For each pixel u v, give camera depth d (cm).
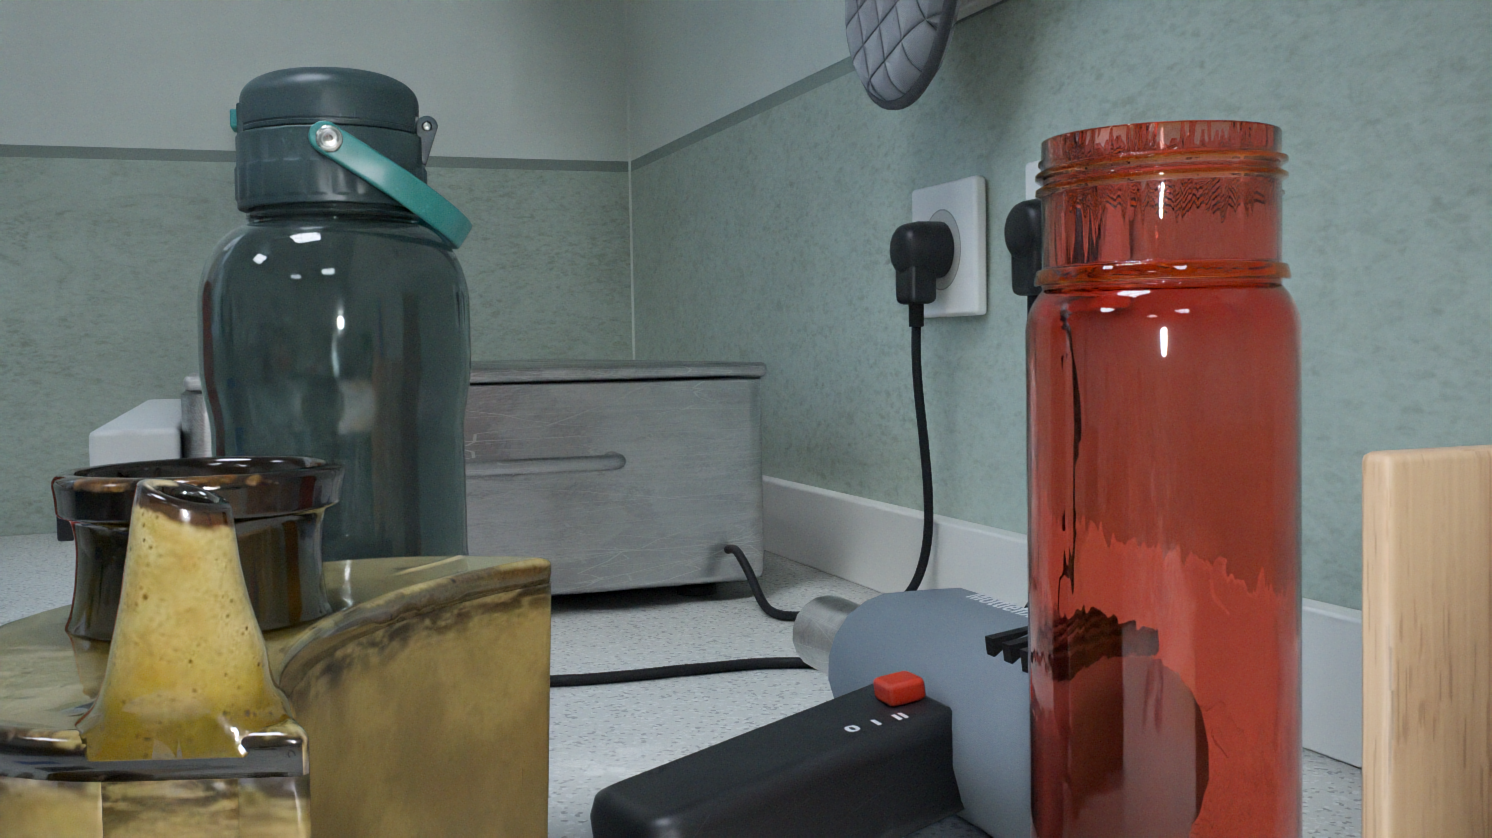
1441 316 53.6
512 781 36.8
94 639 27.8
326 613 30.0
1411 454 27.1
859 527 100.1
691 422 94.0
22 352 139.4
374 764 31.6
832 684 57.3
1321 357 59.6
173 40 143.1
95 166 141.1
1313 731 58.3
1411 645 27.2
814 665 63.7
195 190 144.3
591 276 158.7
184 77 143.6
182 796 20.9
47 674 24.9
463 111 153.3
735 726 64.0
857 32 86.4
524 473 87.0
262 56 146.1
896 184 96.7
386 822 32.1
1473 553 27.7
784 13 115.0
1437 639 27.4
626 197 159.8
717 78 131.0
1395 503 27.0
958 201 86.5
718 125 131.0
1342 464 58.7
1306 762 57.1
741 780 42.2
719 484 94.8
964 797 46.1
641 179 155.7
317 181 40.7
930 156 91.9
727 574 95.2
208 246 144.9
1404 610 27.1
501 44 154.4
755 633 84.5
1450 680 27.6
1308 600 59.9
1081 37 75.4
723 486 94.9
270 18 146.2
